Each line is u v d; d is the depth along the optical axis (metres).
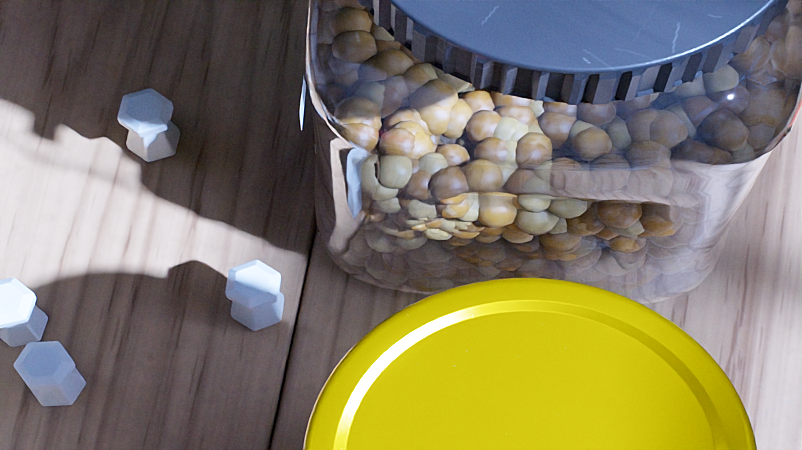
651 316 0.403
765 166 0.552
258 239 0.544
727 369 0.533
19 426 0.526
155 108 0.529
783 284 0.541
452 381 0.399
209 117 0.555
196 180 0.549
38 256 0.541
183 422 0.526
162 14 0.566
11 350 0.532
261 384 0.530
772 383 0.532
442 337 0.402
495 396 0.398
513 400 0.398
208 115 0.555
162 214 0.546
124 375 0.530
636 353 0.402
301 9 0.567
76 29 0.564
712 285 0.541
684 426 0.397
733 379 0.532
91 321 0.535
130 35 0.563
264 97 0.557
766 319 0.538
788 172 0.552
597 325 0.404
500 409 0.397
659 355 0.402
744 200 0.549
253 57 0.561
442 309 0.403
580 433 0.396
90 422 0.526
